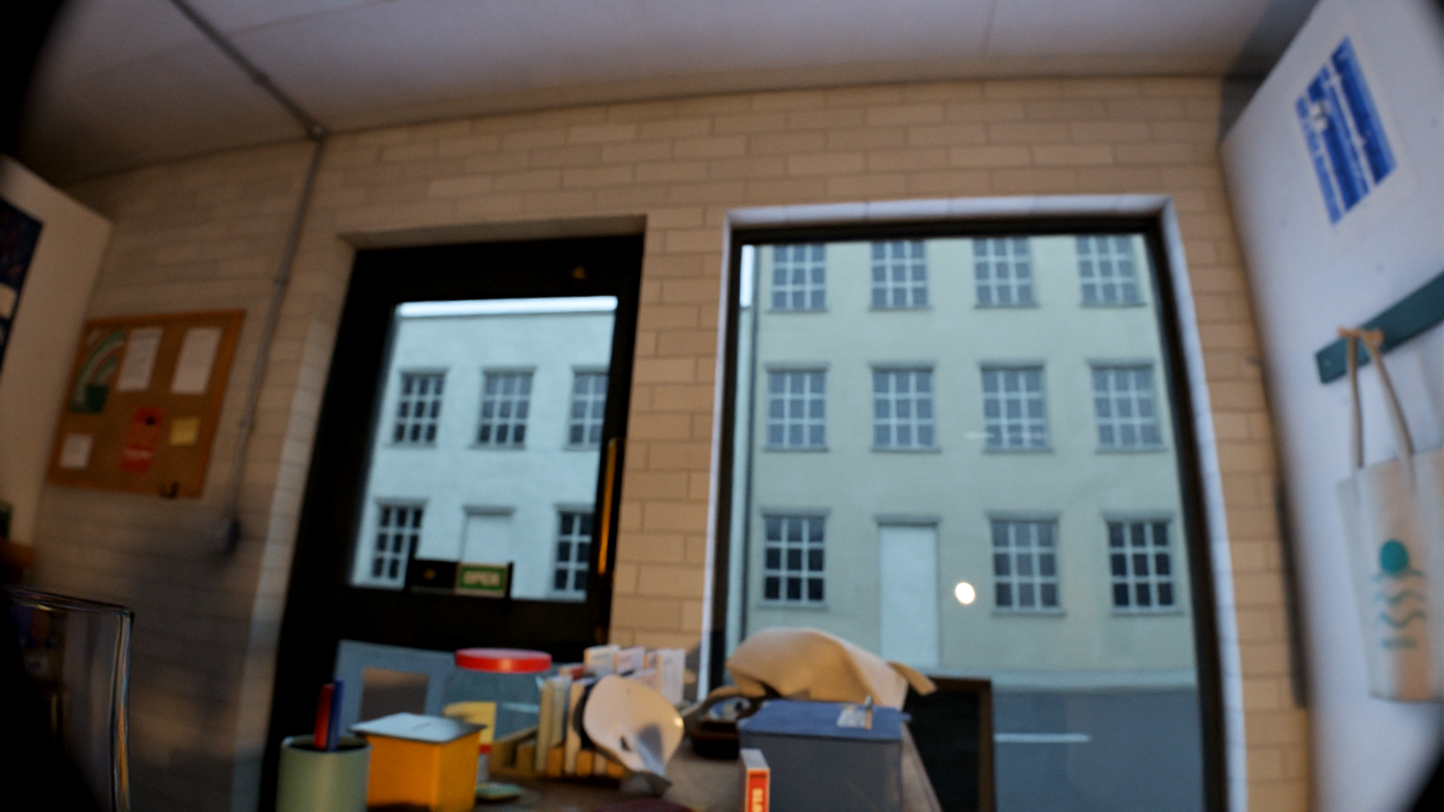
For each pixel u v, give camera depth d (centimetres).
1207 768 141.7
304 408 196.9
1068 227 185.0
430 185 208.9
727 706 146.9
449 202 205.6
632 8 172.0
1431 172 98.1
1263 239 154.0
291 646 184.8
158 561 183.9
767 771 50.0
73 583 186.5
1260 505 147.2
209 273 213.5
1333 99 123.7
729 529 173.5
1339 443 127.0
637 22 176.6
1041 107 186.1
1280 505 146.4
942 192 182.5
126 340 209.7
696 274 185.7
